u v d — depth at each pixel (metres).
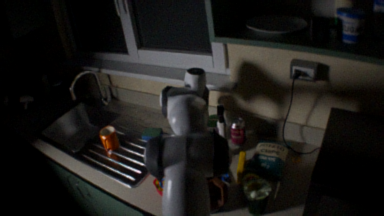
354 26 0.663
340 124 0.868
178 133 0.728
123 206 1.241
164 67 1.524
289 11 0.952
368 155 0.722
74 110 1.799
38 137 1.543
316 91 1.076
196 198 0.579
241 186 1.065
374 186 0.625
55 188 1.887
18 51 2.399
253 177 1.016
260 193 0.879
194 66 1.422
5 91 2.187
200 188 0.590
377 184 0.627
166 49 1.471
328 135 0.833
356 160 0.718
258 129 1.321
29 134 1.591
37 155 1.695
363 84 0.941
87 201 1.548
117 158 1.301
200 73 1.066
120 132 1.474
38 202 2.270
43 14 1.755
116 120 1.586
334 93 1.034
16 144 1.966
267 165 1.093
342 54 0.651
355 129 0.832
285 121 1.126
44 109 1.851
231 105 1.356
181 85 1.377
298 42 0.730
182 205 0.572
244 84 1.253
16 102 1.843
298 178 1.047
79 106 1.826
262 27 0.856
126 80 1.680
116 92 1.769
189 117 0.709
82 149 1.392
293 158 1.140
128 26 1.482
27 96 1.909
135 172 1.206
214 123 1.262
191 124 0.710
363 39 0.714
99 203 1.428
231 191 1.052
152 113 1.598
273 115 1.255
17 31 1.605
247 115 1.312
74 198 1.698
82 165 1.288
